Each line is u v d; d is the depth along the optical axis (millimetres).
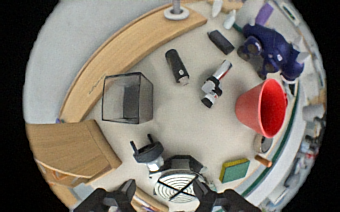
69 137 93
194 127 197
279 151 191
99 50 210
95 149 144
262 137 157
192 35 220
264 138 157
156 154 143
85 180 163
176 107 203
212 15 228
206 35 218
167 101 205
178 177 126
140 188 184
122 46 199
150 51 207
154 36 197
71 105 192
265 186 152
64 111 193
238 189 797
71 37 104
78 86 196
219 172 182
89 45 185
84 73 199
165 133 198
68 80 194
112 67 194
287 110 184
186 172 133
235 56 210
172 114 202
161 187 125
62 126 86
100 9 111
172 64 184
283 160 160
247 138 188
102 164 131
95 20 131
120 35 204
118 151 197
